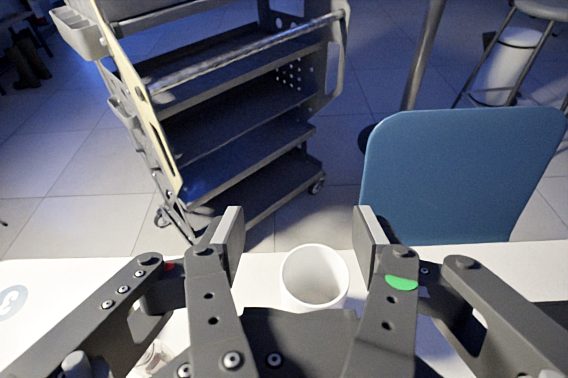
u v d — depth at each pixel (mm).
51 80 2766
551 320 70
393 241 116
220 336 65
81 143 1990
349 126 1892
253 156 1202
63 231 1464
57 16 701
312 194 1481
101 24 590
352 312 79
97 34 616
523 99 1971
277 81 1307
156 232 1418
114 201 1584
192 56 1054
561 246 420
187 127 1114
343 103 2086
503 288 81
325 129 1888
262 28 1198
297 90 1233
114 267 453
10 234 1475
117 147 1923
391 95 2116
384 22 3164
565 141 1650
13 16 2820
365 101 2084
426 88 2152
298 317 77
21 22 3228
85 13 668
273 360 65
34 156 1929
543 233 1254
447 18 3134
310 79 1139
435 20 1213
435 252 431
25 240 1441
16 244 1428
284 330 73
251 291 411
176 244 1362
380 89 2185
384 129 575
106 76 879
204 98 823
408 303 71
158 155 855
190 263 100
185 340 372
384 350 58
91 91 2528
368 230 117
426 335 355
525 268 402
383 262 95
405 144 593
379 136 584
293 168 1476
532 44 1621
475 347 86
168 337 376
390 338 62
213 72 948
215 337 65
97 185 1682
